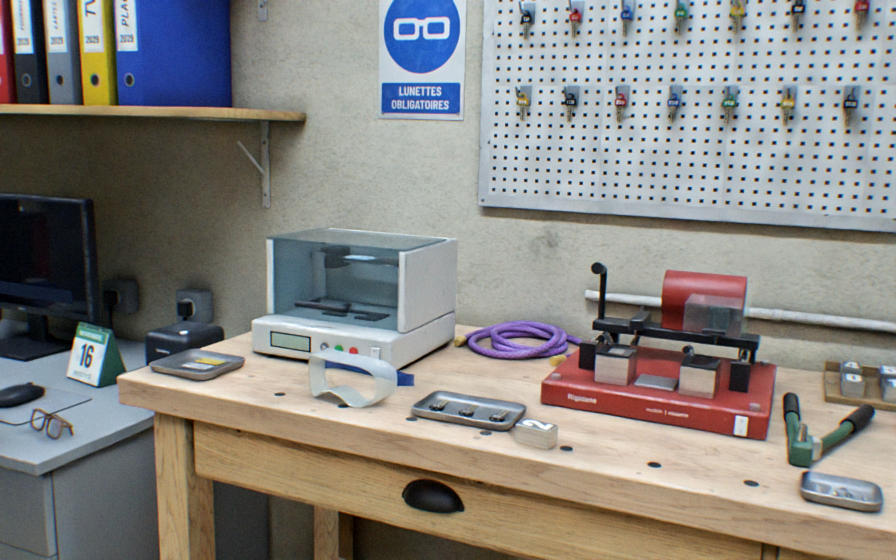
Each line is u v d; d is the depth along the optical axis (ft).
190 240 6.856
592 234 5.385
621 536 3.570
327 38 5.979
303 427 3.984
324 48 6.004
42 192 7.507
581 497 3.420
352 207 6.132
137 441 5.388
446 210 5.806
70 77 5.829
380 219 6.047
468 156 5.665
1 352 6.706
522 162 5.451
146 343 5.992
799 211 4.783
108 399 5.745
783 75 4.698
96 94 5.752
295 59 6.124
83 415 5.418
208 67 6.119
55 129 7.301
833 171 4.672
